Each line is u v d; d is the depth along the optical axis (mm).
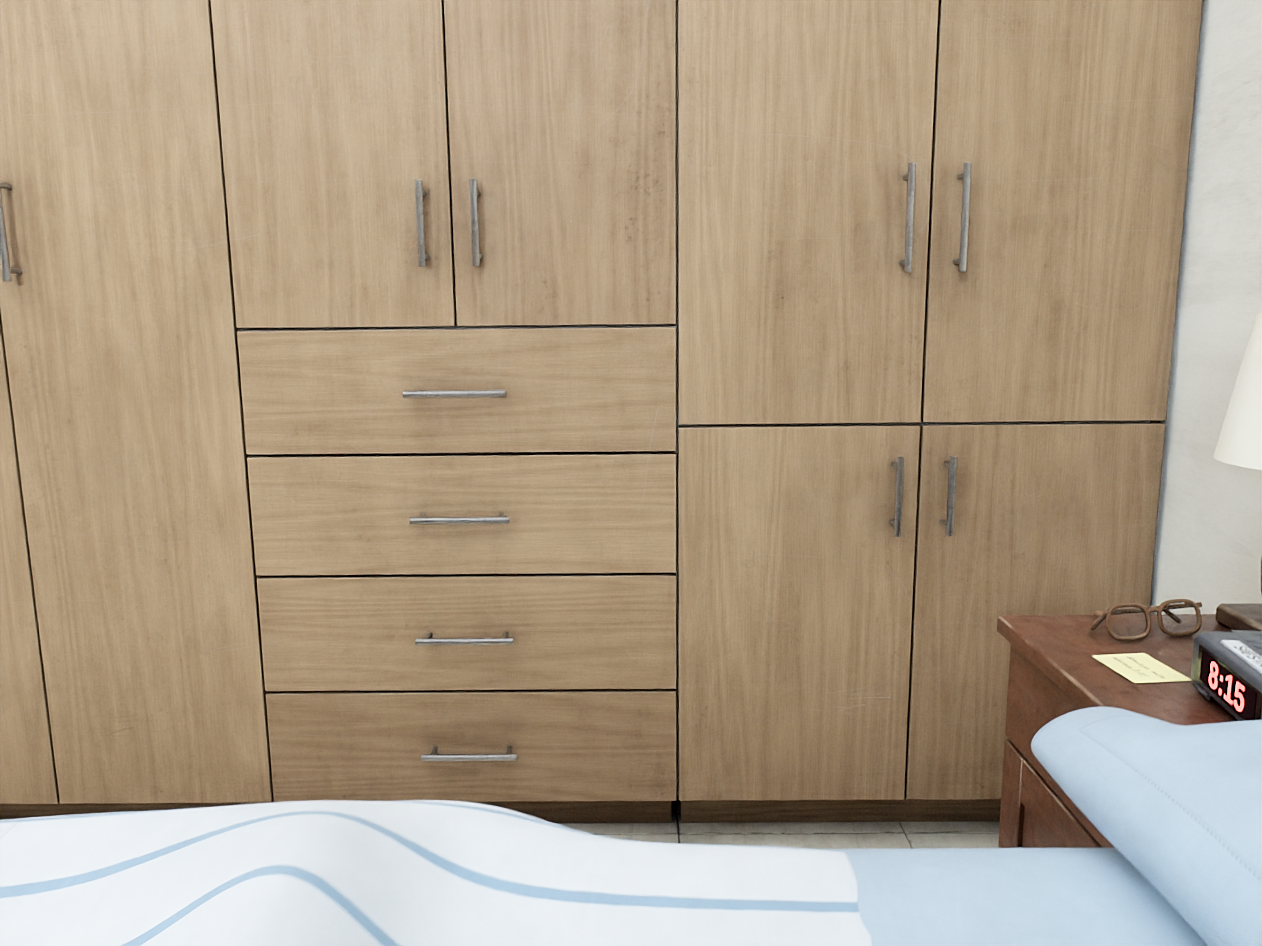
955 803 1726
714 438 1545
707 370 1527
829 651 1606
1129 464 1547
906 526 1568
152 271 1507
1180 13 1430
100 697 1631
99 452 1558
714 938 566
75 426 1551
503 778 1650
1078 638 1082
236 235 1497
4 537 1584
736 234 1490
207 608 1602
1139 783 592
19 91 1462
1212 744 599
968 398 1531
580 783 1651
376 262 1502
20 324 1523
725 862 632
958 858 652
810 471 1553
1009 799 1166
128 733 1642
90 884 582
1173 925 577
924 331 1515
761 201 1481
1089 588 1583
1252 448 1010
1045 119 1457
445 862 593
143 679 1624
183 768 1652
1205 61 1441
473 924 562
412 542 1579
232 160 1477
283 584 1594
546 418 1542
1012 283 1500
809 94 1454
